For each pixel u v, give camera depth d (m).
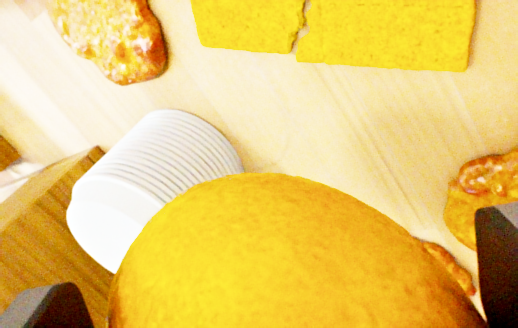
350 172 0.282
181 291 0.068
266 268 0.066
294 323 0.061
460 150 0.244
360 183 0.285
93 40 0.288
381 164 0.269
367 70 0.237
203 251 0.071
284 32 0.236
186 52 0.277
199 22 0.253
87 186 0.272
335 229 0.072
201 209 0.078
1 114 0.398
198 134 0.297
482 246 0.075
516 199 0.237
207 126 0.303
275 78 0.262
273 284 0.065
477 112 0.227
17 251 0.314
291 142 0.287
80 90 0.337
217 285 0.067
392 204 0.285
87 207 0.269
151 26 0.265
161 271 0.072
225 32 0.250
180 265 0.071
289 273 0.065
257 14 0.236
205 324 0.064
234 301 0.064
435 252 0.286
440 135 0.243
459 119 0.233
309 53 0.238
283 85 0.263
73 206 0.275
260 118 0.285
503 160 0.230
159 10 0.266
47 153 0.408
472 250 0.282
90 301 0.342
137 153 0.279
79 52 0.299
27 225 0.322
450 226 0.267
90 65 0.317
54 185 0.340
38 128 0.389
